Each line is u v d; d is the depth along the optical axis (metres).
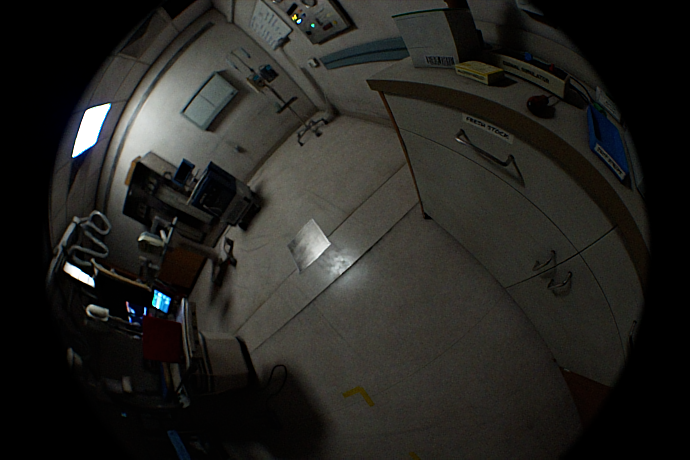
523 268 0.404
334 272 1.274
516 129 0.154
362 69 0.948
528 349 0.495
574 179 0.101
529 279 0.394
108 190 0.922
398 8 0.267
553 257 0.239
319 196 1.637
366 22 0.453
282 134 2.545
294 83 1.980
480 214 0.482
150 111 0.900
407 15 0.131
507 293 0.682
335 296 1.203
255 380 1.288
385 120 1.452
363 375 0.913
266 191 2.257
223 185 1.669
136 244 1.848
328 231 1.431
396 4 0.244
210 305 2.180
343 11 0.407
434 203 0.766
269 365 1.270
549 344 0.362
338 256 1.304
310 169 1.889
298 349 1.194
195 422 1.741
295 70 1.582
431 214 0.912
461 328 0.759
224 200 1.789
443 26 0.119
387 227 1.188
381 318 1.001
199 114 1.483
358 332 1.036
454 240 0.937
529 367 0.444
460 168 0.410
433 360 0.767
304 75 1.601
